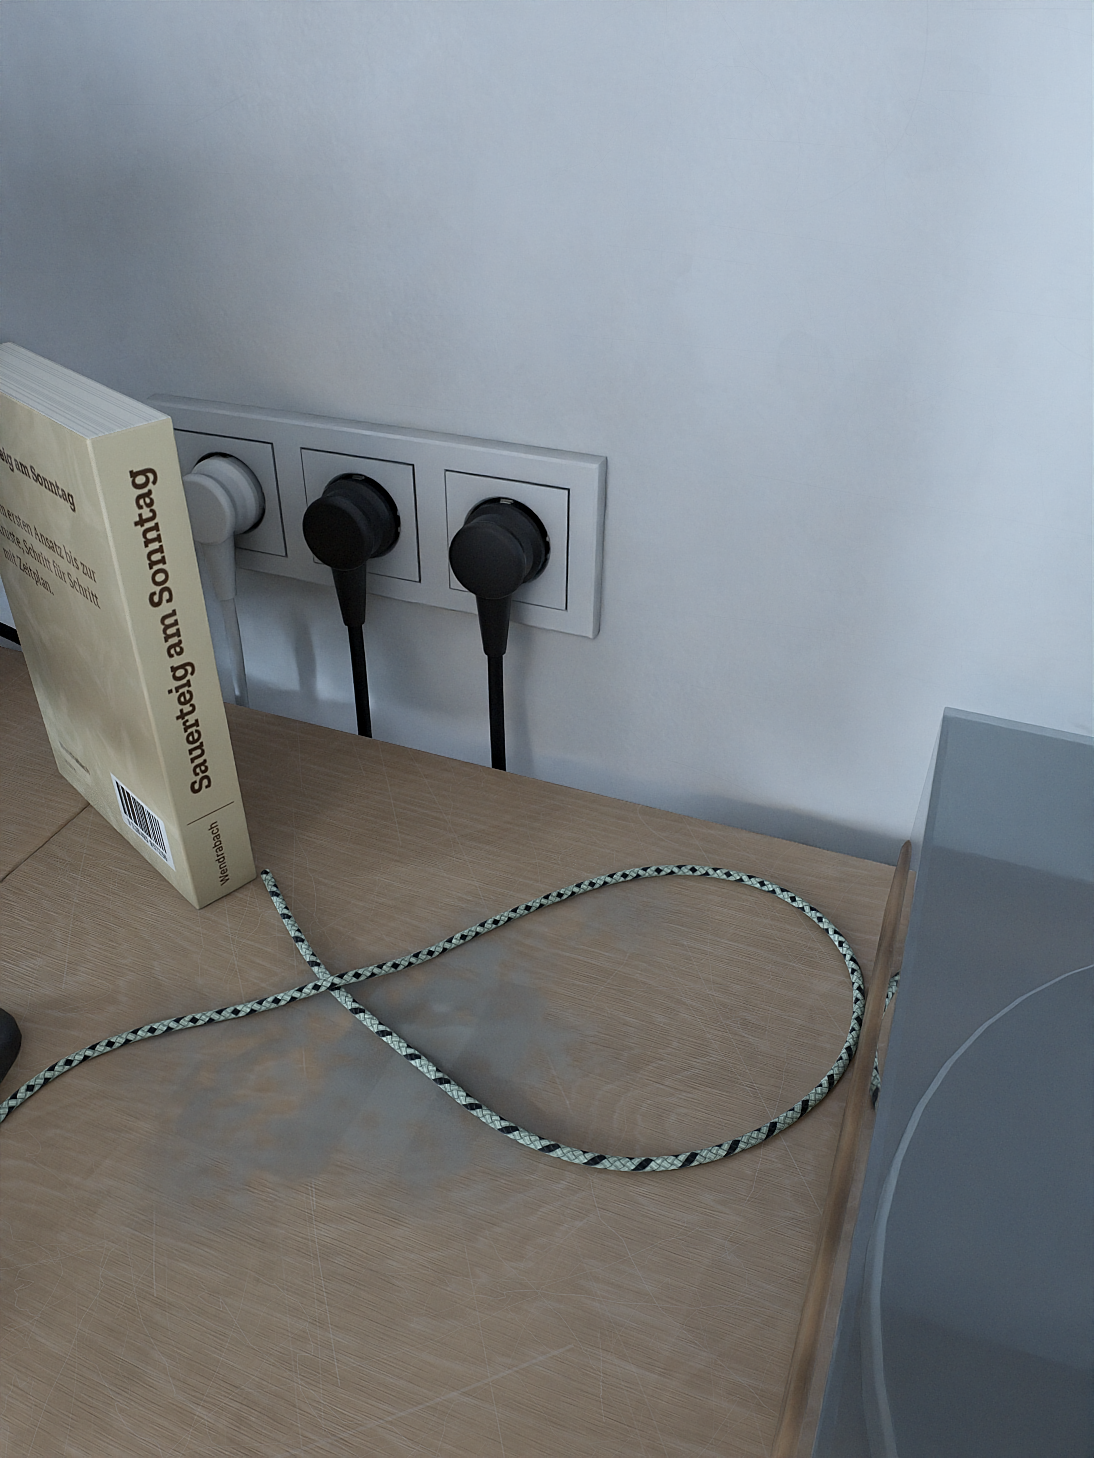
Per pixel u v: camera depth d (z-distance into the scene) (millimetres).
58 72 433
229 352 477
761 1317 293
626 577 465
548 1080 359
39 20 423
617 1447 265
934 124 335
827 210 360
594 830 464
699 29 344
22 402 341
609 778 528
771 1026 378
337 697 566
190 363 488
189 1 398
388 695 552
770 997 389
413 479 467
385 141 401
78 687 416
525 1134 336
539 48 365
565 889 427
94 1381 276
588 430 435
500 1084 357
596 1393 276
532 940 411
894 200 351
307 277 444
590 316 410
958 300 360
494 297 419
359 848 453
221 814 409
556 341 420
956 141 335
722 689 477
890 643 436
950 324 365
